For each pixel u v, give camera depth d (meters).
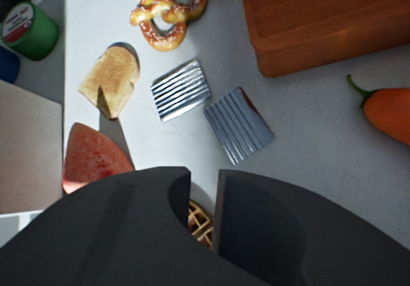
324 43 0.218
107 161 0.294
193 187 0.288
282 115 0.272
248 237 0.065
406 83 0.238
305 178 0.250
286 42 0.206
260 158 0.269
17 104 0.313
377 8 0.209
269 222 0.053
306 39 0.201
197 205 0.267
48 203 0.324
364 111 0.228
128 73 0.346
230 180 0.075
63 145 0.373
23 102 0.322
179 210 0.067
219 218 0.088
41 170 0.325
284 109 0.272
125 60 0.353
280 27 0.238
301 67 0.265
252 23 0.221
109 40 0.389
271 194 0.053
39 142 0.332
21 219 0.369
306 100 0.266
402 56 0.244
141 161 0.320
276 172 0.260
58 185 0.347
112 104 0.343
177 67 0.334
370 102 0.218
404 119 0.193
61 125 0.380
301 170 0.253
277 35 0.234
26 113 0.323
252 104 0.278
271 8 0.254
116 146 0.321
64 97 0.396
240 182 0.069
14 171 0.288
